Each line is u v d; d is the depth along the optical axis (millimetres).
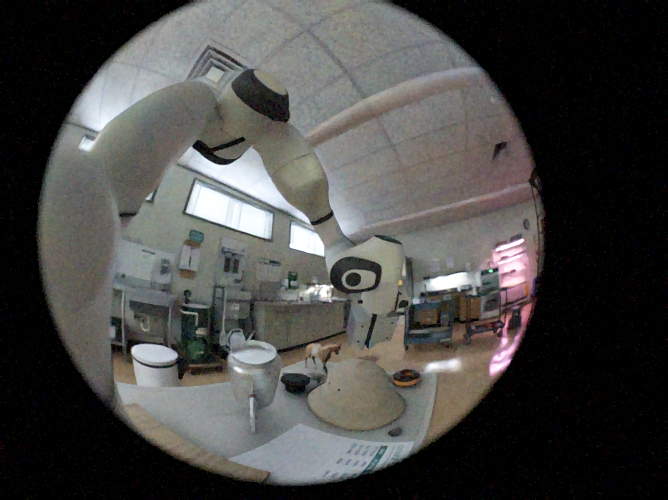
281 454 137
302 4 492
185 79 1146
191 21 487
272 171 325
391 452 85
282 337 2576
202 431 167
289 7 531
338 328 3786
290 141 299
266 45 933
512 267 2064
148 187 155
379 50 842
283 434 208
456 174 2157
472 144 1449
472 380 586
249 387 265
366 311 387
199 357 1564
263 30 774
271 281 3485
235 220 3233
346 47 899
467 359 1049
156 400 210
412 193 2972
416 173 2409
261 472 70
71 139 843
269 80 198
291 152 300
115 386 60
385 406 248
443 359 1383
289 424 249
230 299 2383
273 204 3829
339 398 303
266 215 3818
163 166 154
